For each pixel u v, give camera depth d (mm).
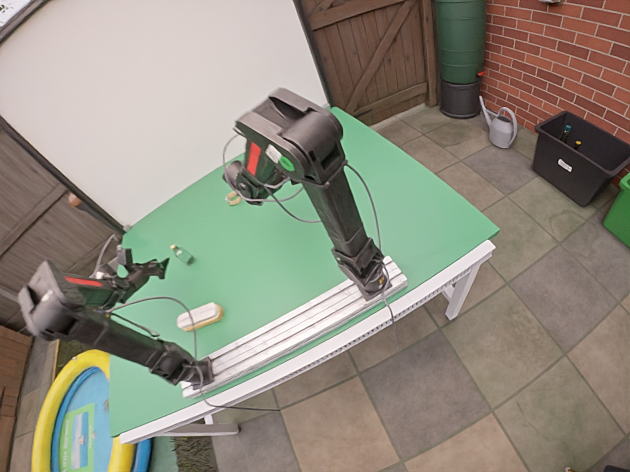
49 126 738
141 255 1032
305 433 1073
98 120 829
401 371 1115
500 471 733
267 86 1053
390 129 2183
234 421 1191
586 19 855
